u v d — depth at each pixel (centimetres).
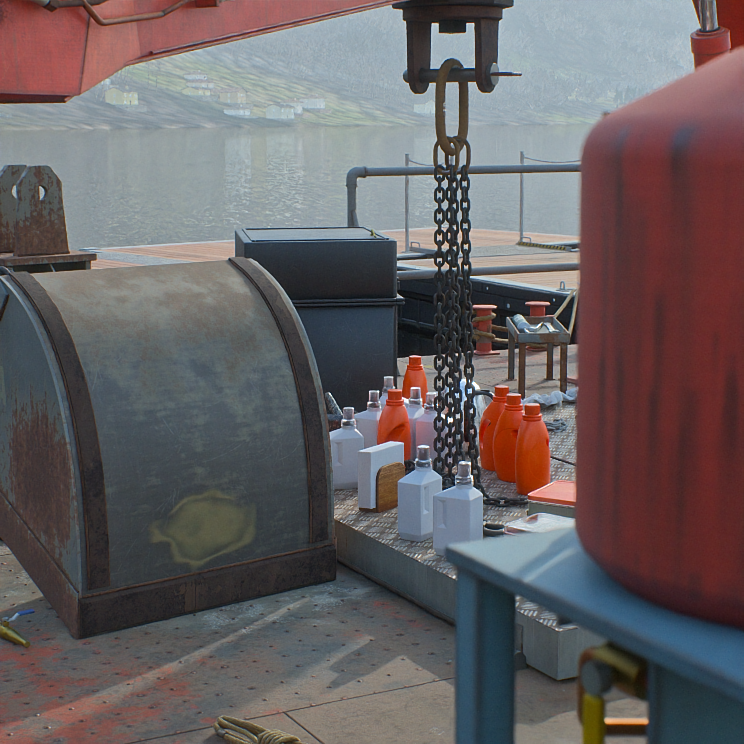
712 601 81.9
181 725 321.6
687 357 81.0
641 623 84.3
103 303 394.0
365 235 619.8
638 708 329.7
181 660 359.9
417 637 376.0
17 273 393.7
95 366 380.4
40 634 379.3
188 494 389.9
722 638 81.8
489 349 832.4
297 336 417.9
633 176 82.8
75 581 373.7
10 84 256.5
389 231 1775.4
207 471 393.3
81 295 393.5
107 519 375.5
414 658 361.1
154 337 394.0
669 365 81.9
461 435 436.9
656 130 81.8
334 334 597.3
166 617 390.1
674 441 82.2
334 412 540.1
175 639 375.3
